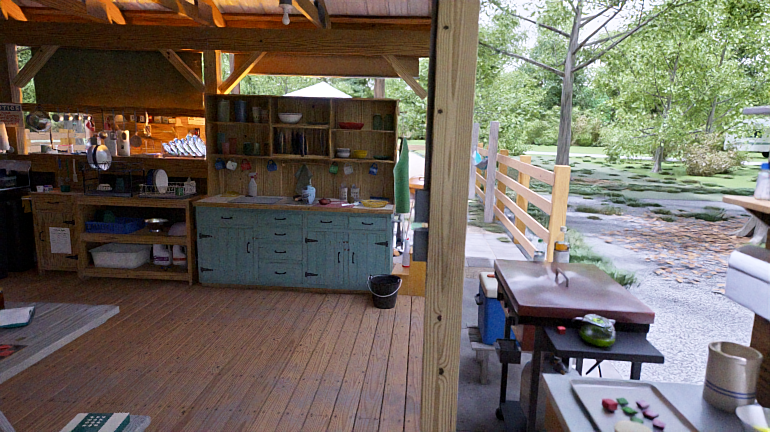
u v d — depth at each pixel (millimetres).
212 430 2792
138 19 5776
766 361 1511
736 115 23971
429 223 1815
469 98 1727
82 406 3004
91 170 5140
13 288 5013
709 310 4958
